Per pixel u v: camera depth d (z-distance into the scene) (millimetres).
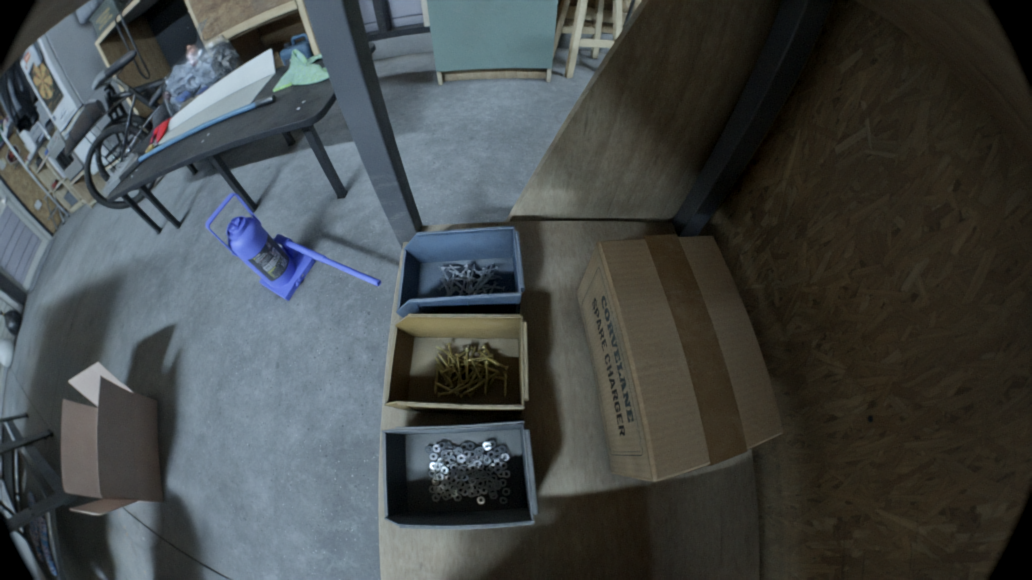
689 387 268
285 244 662
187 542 355
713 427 247
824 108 221
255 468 491
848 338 229
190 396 547
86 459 266
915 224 134
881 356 180
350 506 480
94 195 657
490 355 401
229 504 437
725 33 252
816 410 266
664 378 273
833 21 153
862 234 206
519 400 386
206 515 409
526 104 1108
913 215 135
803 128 265
